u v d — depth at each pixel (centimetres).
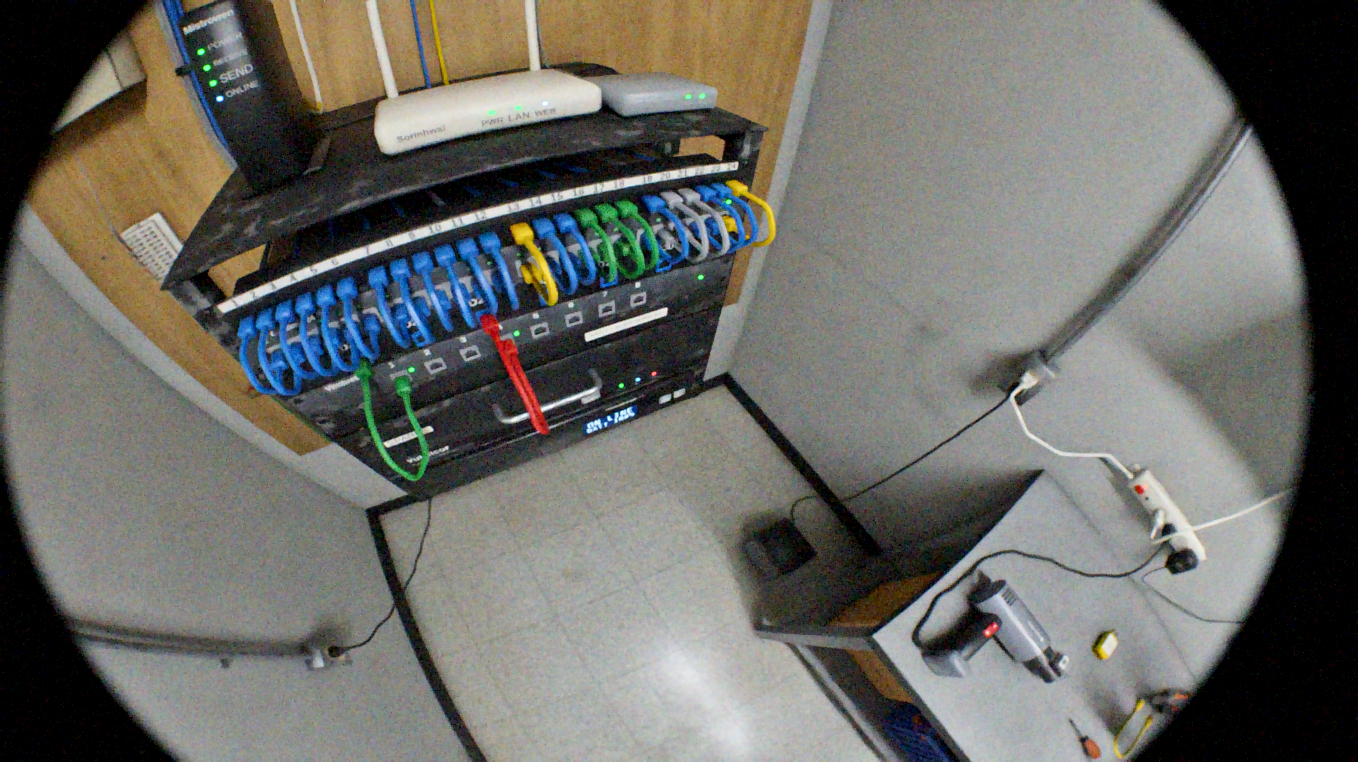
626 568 138.9
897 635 51.0
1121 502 53.5
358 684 68.8
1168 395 42.3
